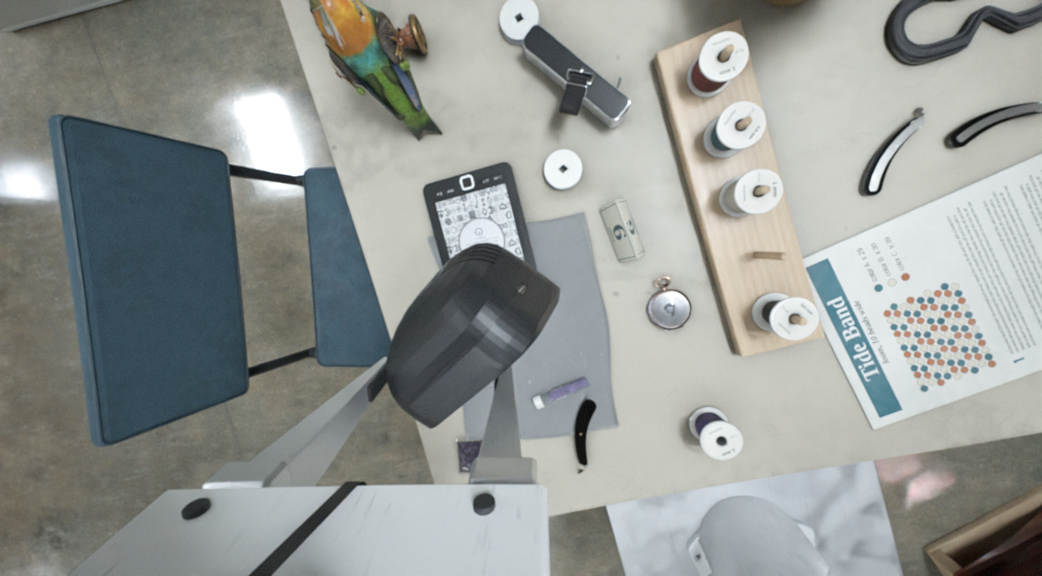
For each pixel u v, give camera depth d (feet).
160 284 1.908
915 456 3.936
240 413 4.709
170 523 0.367
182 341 2.000
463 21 1.637
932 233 1.526
